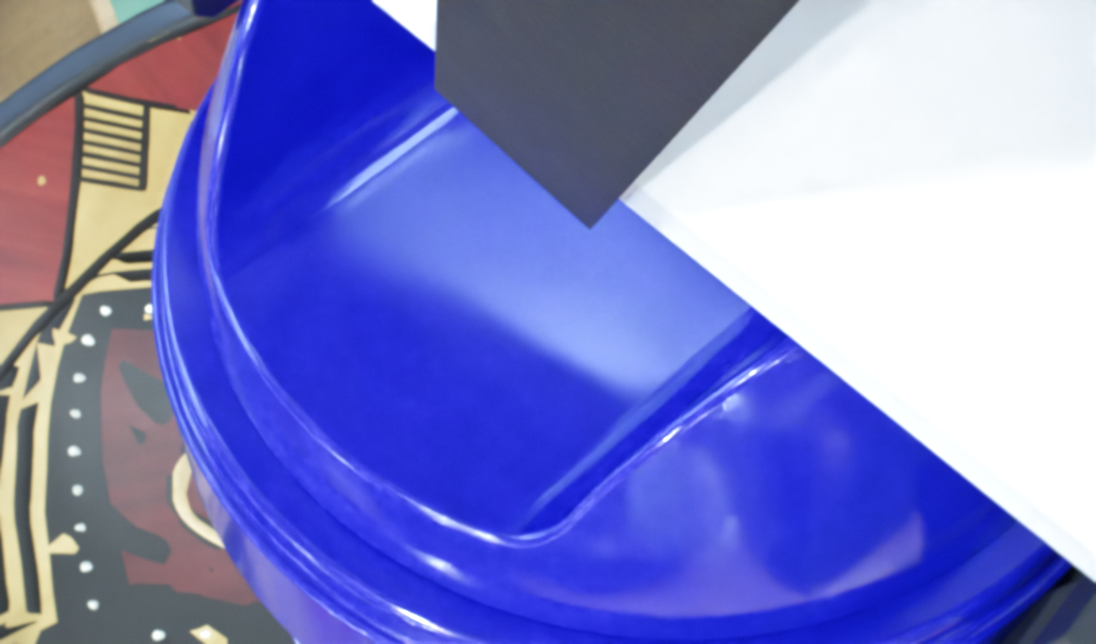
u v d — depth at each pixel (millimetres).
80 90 306
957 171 64
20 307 331
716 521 114
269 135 129
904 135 65
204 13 139
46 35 466
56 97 307
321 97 131
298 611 133
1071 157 59
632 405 124
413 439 122
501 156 134
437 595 125
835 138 68
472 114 88
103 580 354
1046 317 68
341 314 127
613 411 123
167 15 297
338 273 129
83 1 462
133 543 353
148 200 321
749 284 83
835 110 67
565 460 121
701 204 80
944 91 61
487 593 123
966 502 120
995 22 57
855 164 69
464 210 132
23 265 326
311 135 132
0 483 345
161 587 356
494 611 124
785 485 113
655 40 51
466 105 87
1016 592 129
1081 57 55
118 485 349
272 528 128
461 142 135
